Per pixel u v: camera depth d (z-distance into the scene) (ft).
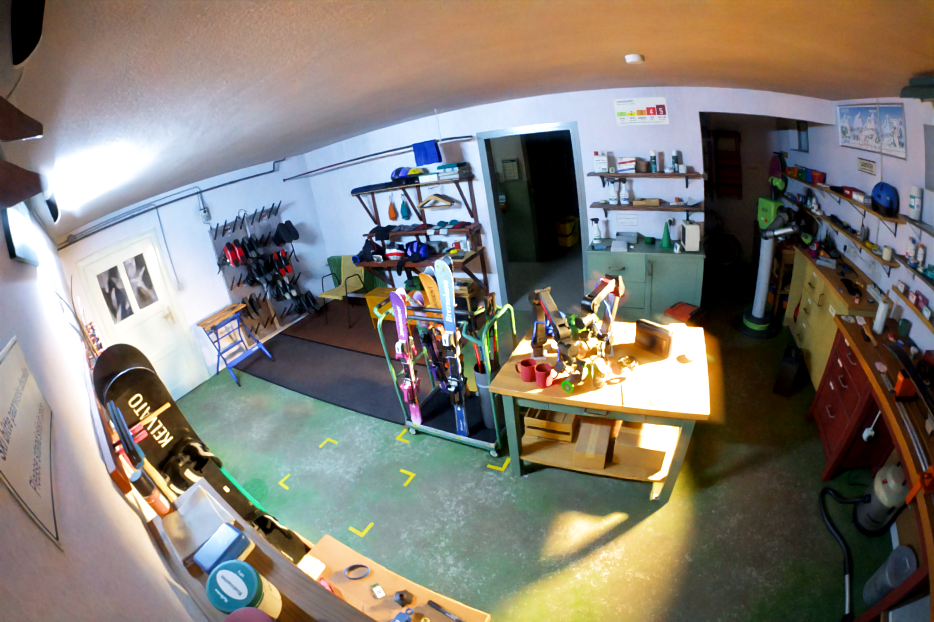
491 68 5.732
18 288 1.129
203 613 1.084
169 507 1.720
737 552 3.900
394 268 16.499
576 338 7.019
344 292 15.285
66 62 0.911
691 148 8.882
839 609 1.647
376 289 14.613
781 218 7.485
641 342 6.178
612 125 9.809
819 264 6.635
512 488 6.767
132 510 1.511
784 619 2.252
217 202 12.679
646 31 3.471
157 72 1.928
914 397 2.125
